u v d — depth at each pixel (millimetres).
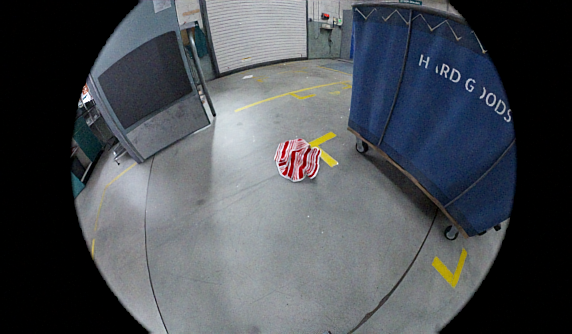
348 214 518
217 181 651
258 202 572
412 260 345
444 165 306
